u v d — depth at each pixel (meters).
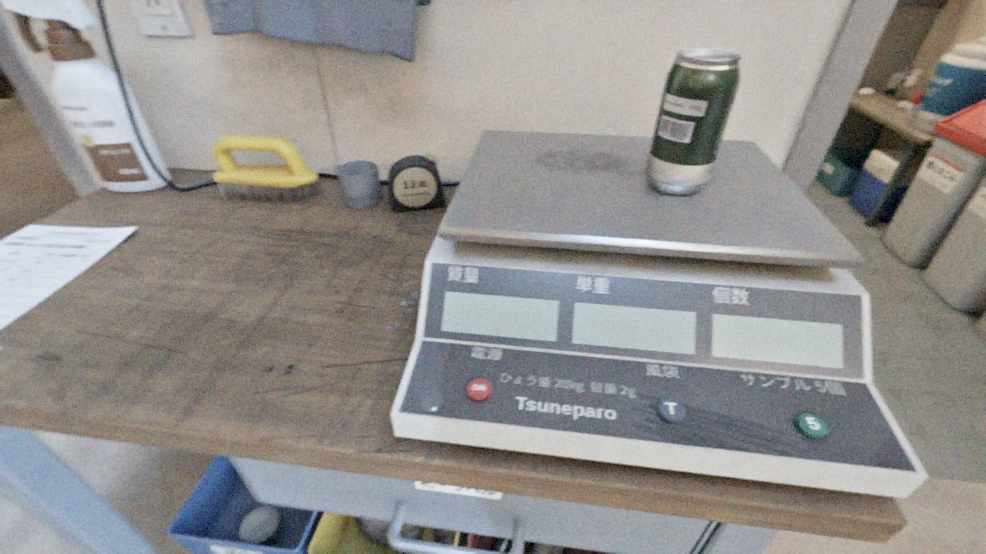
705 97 0.321
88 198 0.629
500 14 0.531
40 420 0.347
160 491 1.052
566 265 0.341
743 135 0.575
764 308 0.316
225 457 0.836
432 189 0.579
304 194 0.637
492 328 0.332
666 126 0.347
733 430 0.277
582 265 0.341
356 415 0.336
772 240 0.318
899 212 1.832
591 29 0.528
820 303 0.313
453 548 0.378
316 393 0.353
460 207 0.359
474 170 0.419
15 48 0.634
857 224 2.048
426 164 0.562
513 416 0.287
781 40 0.509
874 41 0.491
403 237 0.542
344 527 0.800
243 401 0.347
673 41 0.524
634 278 0.328
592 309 0.327
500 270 0.339
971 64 1.638
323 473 0.398
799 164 0.579
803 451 0.266
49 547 0.954
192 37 0.596
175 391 0.355
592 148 0.463
